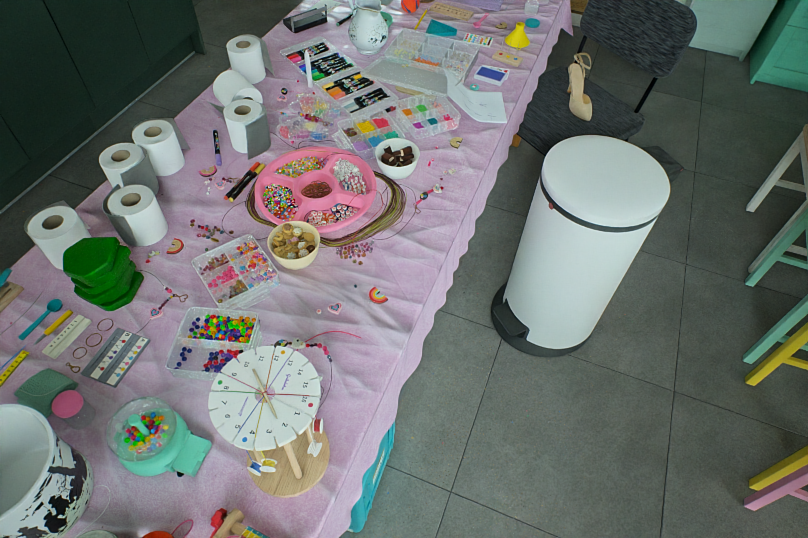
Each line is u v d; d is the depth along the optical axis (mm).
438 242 1252
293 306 1131
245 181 1338
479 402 1815
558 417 1791
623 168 1511
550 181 1485
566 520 1595
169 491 898
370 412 994
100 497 889
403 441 1725
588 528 1583
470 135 1496
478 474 1669
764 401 1850
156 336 1077
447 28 1839
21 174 2300
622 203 1429
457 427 1759
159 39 2698
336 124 1508
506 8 1945
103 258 1029
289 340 1081
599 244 1485
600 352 1948
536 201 1587
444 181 1379
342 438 962
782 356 1730
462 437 1739
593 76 3043
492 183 1622
